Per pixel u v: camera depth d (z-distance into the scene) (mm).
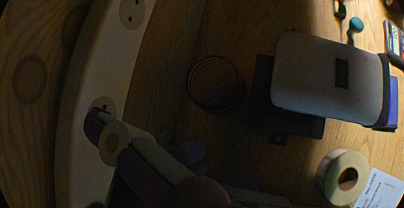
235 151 339
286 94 139
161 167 53
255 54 350
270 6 353
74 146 121
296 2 337
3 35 65
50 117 122
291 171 305
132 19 158
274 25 346
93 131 69
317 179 278
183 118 374
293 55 139
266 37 348
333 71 128
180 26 310
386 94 108
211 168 347
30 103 101
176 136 373
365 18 285
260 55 278
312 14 325
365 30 284
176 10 285
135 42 171
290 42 141
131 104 231
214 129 355
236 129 343
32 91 102
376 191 237
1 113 75
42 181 112
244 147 335
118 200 57
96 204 142
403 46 230
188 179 51
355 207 248
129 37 161
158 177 51
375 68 115
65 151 120
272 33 345
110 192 61
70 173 118
